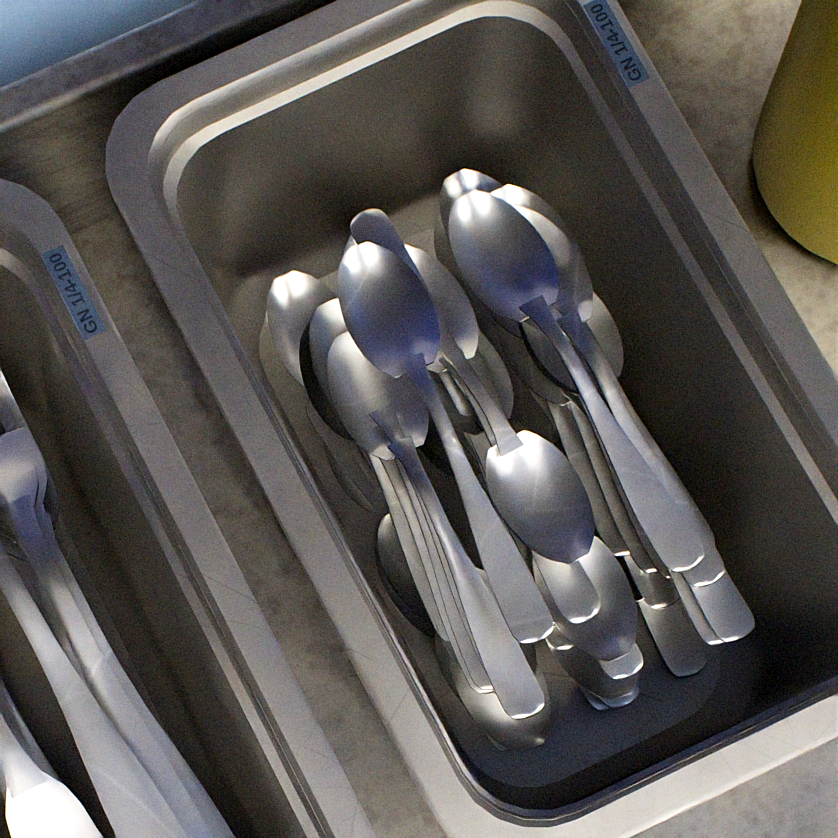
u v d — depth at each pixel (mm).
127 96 615
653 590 632
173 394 665
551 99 617
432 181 672
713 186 573
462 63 618
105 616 646
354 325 586
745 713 631
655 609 640
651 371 630
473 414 617
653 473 576
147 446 554
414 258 616
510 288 591
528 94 625
